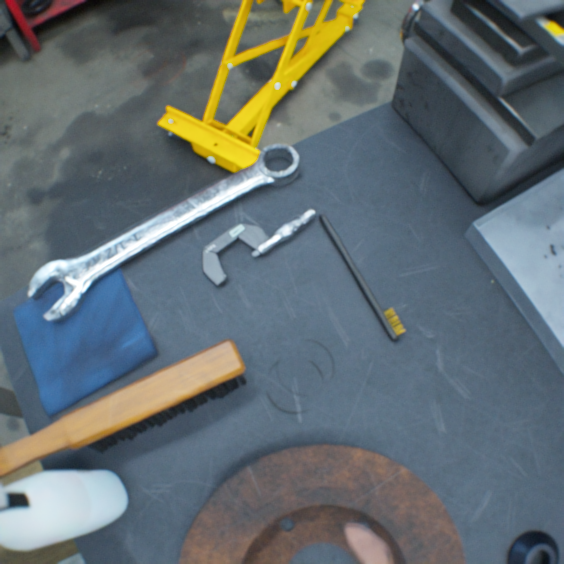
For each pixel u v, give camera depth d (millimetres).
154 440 511
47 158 1635
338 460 449
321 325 553
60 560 962
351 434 507
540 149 517
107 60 1817
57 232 1512
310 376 532
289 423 514
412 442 500
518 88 475
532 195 607
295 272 579
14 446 447
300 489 440
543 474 477
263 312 562
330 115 1641
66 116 1708
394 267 576
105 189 1565
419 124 625
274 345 547
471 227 565
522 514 462
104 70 1794
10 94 1789
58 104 1738
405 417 511
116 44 1854
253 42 1806
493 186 555
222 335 553
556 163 628
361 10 1870
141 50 1826
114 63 1806
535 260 571
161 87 1732
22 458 442
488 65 454
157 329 559
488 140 511
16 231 1524
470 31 468
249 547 460
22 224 1533
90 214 1531
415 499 431
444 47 501
